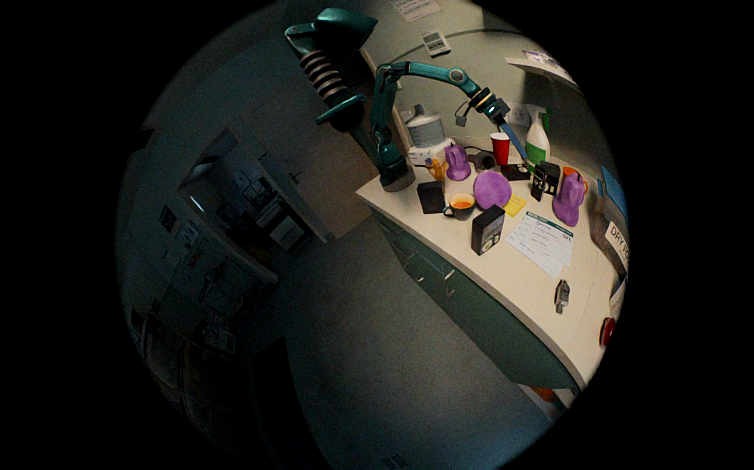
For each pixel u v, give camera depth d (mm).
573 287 129
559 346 97
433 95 531
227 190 4146
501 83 245
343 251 1961
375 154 328
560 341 101
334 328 1301
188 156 838
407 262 921
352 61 1152
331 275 1772
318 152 1509
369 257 1695
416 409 637
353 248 1912
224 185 4005
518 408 302
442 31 190
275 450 418
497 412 377
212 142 971
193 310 1427
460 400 568
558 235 198
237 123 1027
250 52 528
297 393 953
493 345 441
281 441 541
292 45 72
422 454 352
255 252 2399
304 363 1155
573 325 94
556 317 131
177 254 1155
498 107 185
